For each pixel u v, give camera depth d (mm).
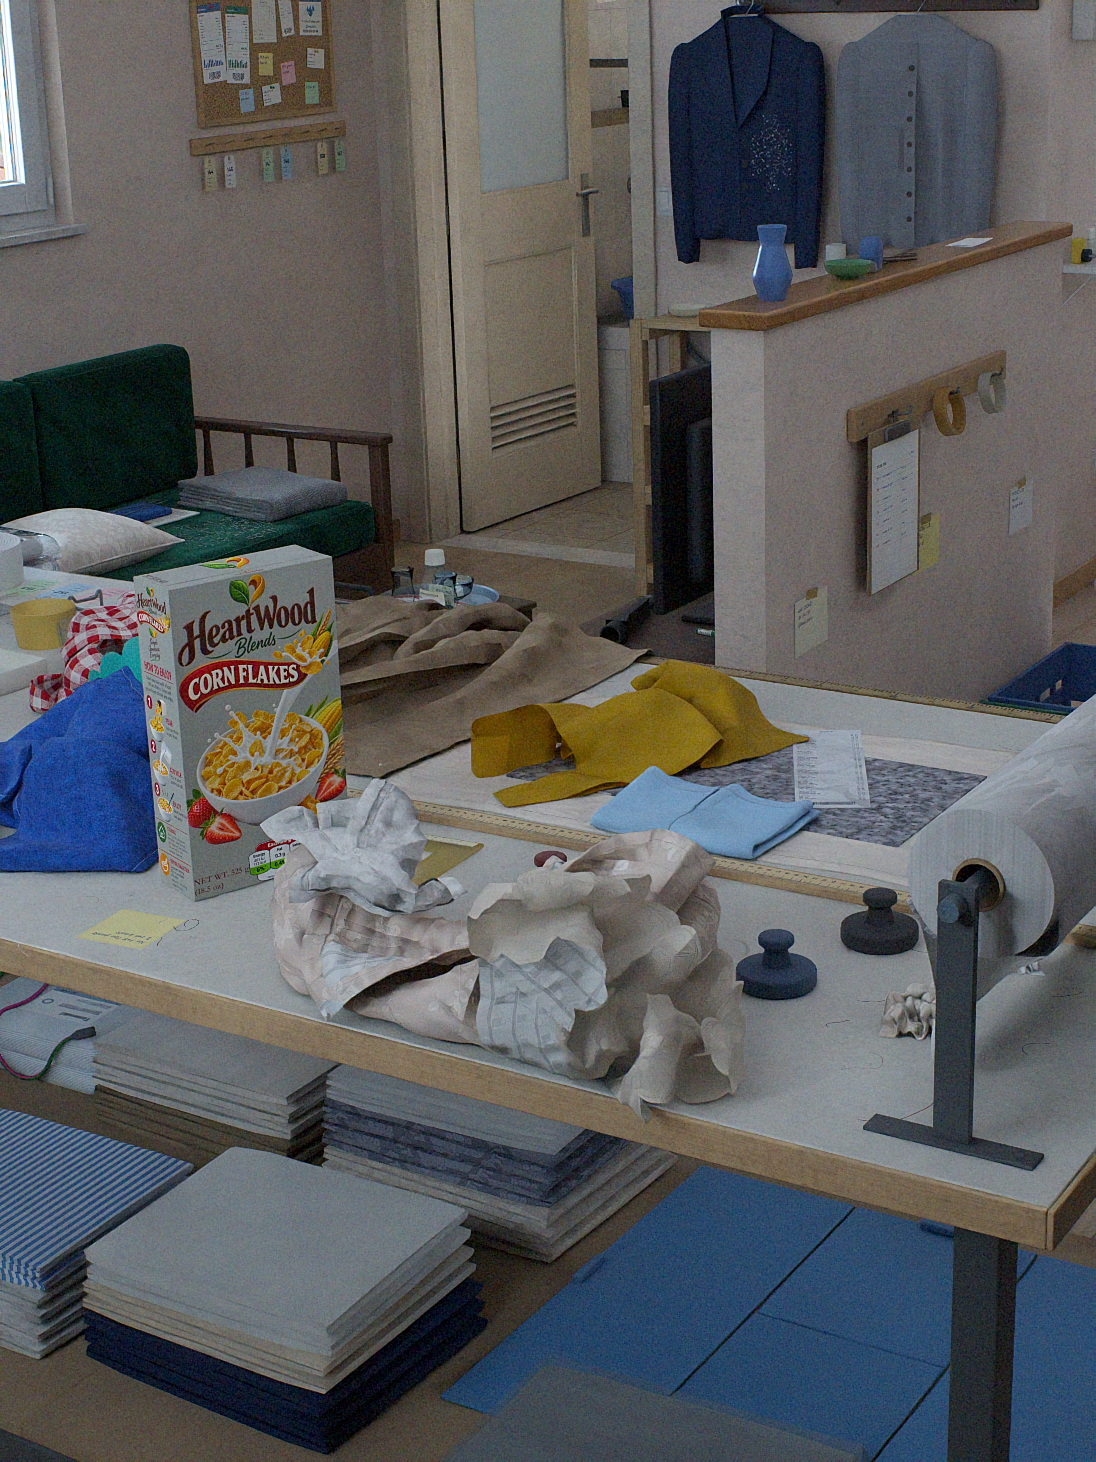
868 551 4318
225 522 5938
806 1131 1825
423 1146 2932
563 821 2493
